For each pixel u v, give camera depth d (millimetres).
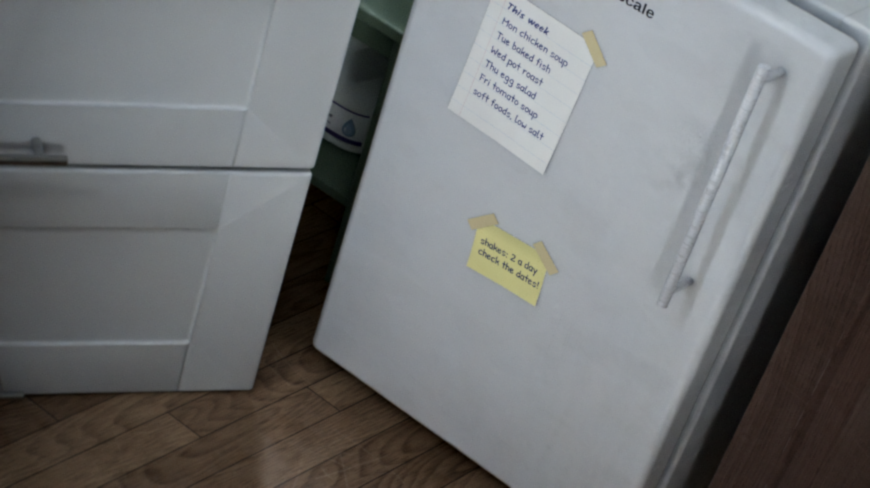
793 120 2222
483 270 2573
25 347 2630
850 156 2371
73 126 2417
